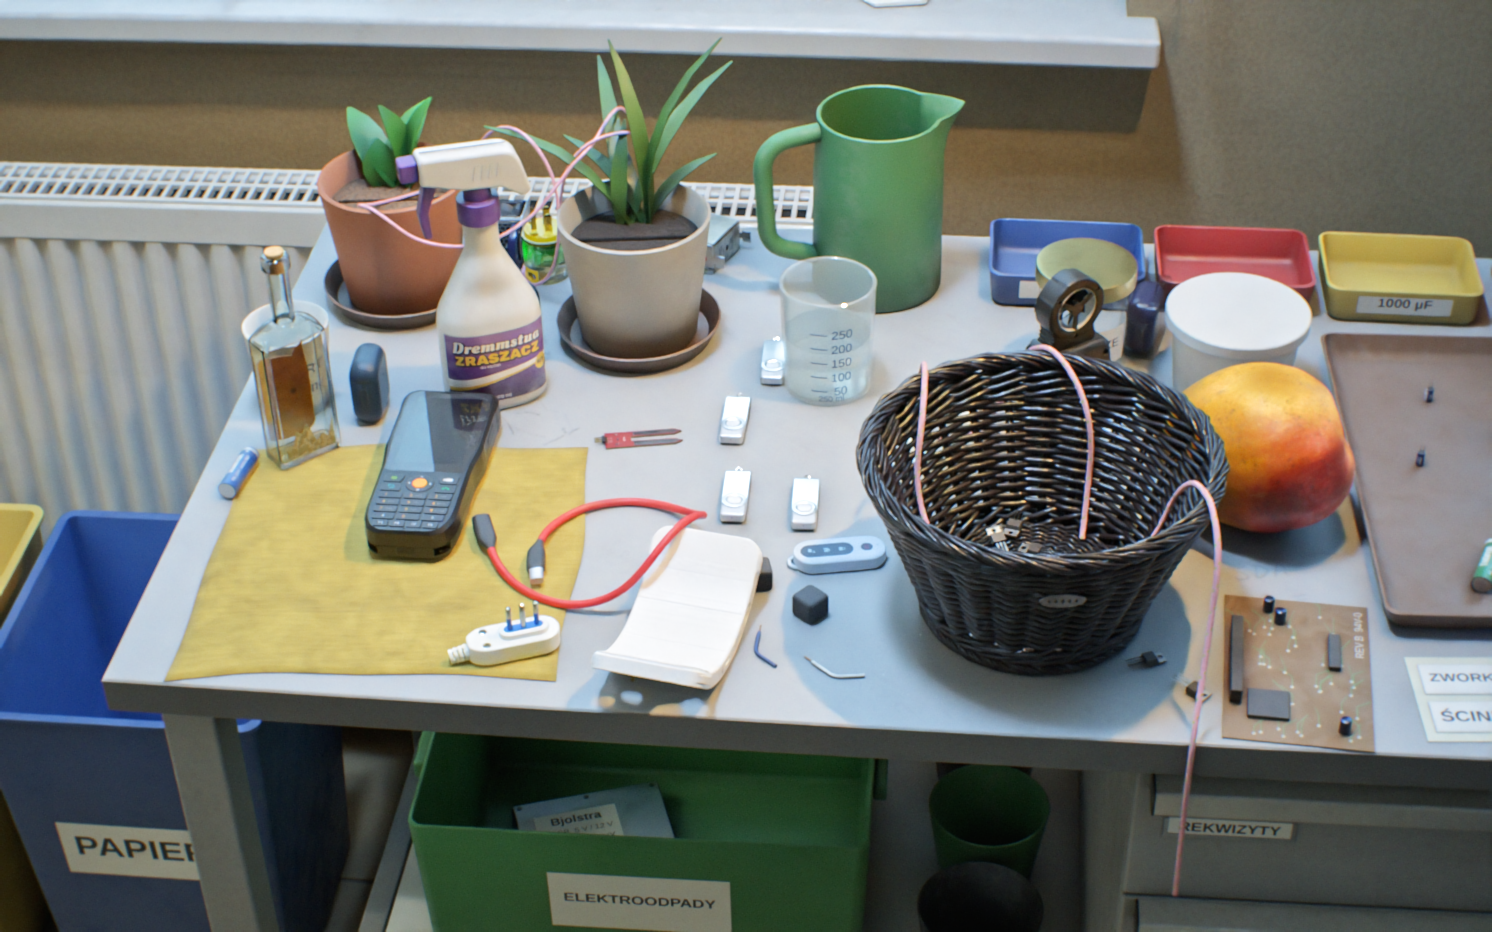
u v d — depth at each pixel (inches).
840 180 74.16
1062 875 87.01
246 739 81.13
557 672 62.44
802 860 78.02
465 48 85.53
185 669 62.72
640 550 66.67
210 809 66.54
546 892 80.24
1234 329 70.15
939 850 84.86
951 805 86.60
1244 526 65.36
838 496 68.56
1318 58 82.05
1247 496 64.21
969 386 65.15
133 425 92.69
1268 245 78.24
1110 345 71.46
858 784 90.96
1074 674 61.94
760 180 74.64
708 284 78.31
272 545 67.10
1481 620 62.34
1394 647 62.51
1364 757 59.26
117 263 88.08
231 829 66.94
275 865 85.77
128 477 94.44
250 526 67.85
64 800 84.11
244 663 62.88
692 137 86.74
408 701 61.68
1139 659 62.10
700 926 80.61
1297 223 86.07
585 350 74.90
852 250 75.36
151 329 89.99
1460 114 82.69
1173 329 70.67
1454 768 59.16
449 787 84.62
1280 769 59.80
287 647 63.39
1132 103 83.93
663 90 85.70
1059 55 80.99
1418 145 83.61
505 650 62.38
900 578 65.40
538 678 62.17
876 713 60.87
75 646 91.37
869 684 61.80
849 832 88.89
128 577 92.35
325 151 88.78
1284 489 63.80
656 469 69.83
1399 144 83.68
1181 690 61.32
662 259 71.66
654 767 91.69
